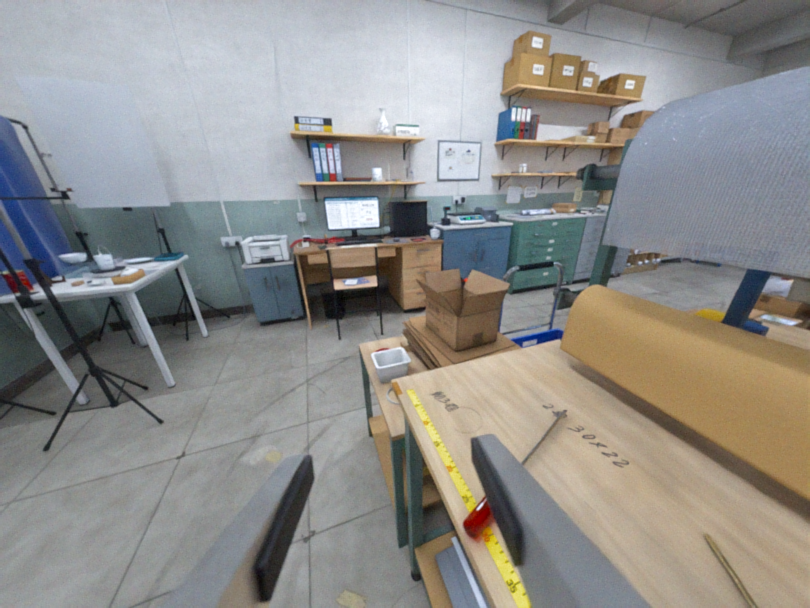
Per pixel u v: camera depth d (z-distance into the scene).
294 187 2.742
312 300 3.216
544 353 0.735
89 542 1.050
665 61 3.672
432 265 2.821
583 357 0.609
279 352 2.265
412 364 1.111
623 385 0.535
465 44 2.790
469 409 0.552
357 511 1.128
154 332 2.637
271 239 2.688
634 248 3.947
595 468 0.432
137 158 1.862
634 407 0.550
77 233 2.160
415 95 2.811
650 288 3.537
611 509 0.377
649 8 3.227
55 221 1.936
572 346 0.632
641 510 0.376
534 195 3.733
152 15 2.043
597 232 3.495
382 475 1.268
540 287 3.562
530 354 0.731
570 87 3.049
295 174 2.705
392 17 2.520
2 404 1.744
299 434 1.492
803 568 0.319
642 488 0.403
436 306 1.028
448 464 0.442
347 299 3.360
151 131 2.259
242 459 1.359
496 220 3.168
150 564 0.983
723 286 3.557
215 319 2.886
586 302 0.597
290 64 2.398
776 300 2.093
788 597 0.297
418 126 2.739
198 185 2.484
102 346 2.410
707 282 3.715
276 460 1.350
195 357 2.219
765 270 0.511
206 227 2.617
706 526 0.358
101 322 2.605
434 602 0.732
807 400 0.337
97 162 1.806
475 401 0.572
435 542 0.854
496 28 2.843
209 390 1.841
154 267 1.938
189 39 2.147
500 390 0.602
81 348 1.419
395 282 3.046
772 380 0.362
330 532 1.061
